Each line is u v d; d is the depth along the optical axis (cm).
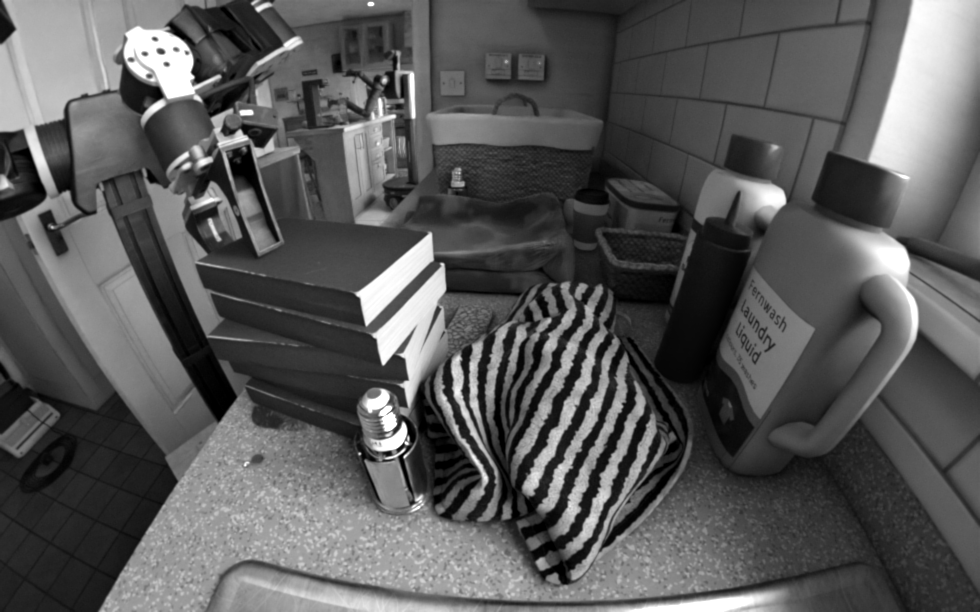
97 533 84.6
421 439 31.2
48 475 96.1
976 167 21.7
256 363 26.6
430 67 110.8
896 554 17.7
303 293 23.1
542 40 104.9
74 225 67.4
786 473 27.1
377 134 364.4
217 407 63.0
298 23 444.0
